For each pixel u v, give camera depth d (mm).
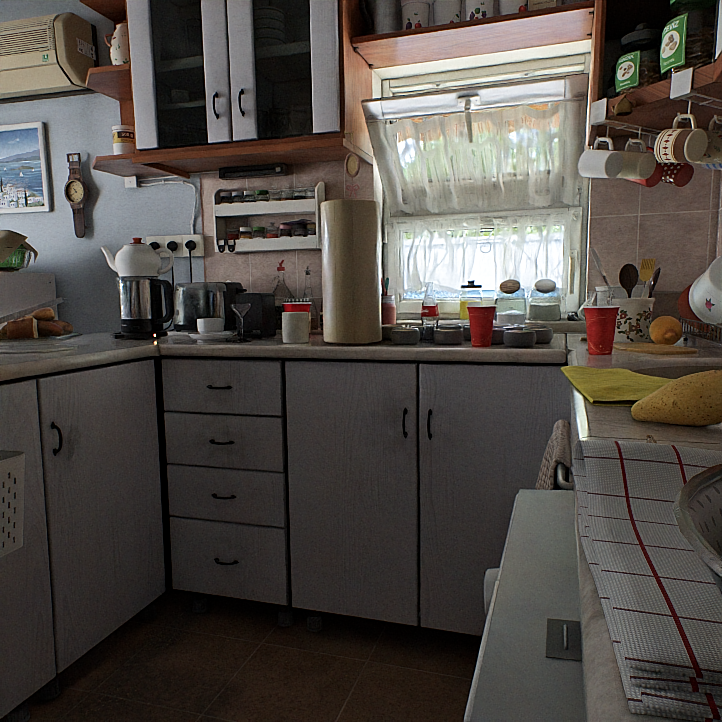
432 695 1667
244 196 2460
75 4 2593
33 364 1493
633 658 258
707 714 230
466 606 1757
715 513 214
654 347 1533
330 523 1856
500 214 2277
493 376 1658
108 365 1792
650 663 255
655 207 2033
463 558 1743
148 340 2105
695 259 2017
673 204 2017
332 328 1793
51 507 1582
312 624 1980
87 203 2692
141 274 2135
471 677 1741
